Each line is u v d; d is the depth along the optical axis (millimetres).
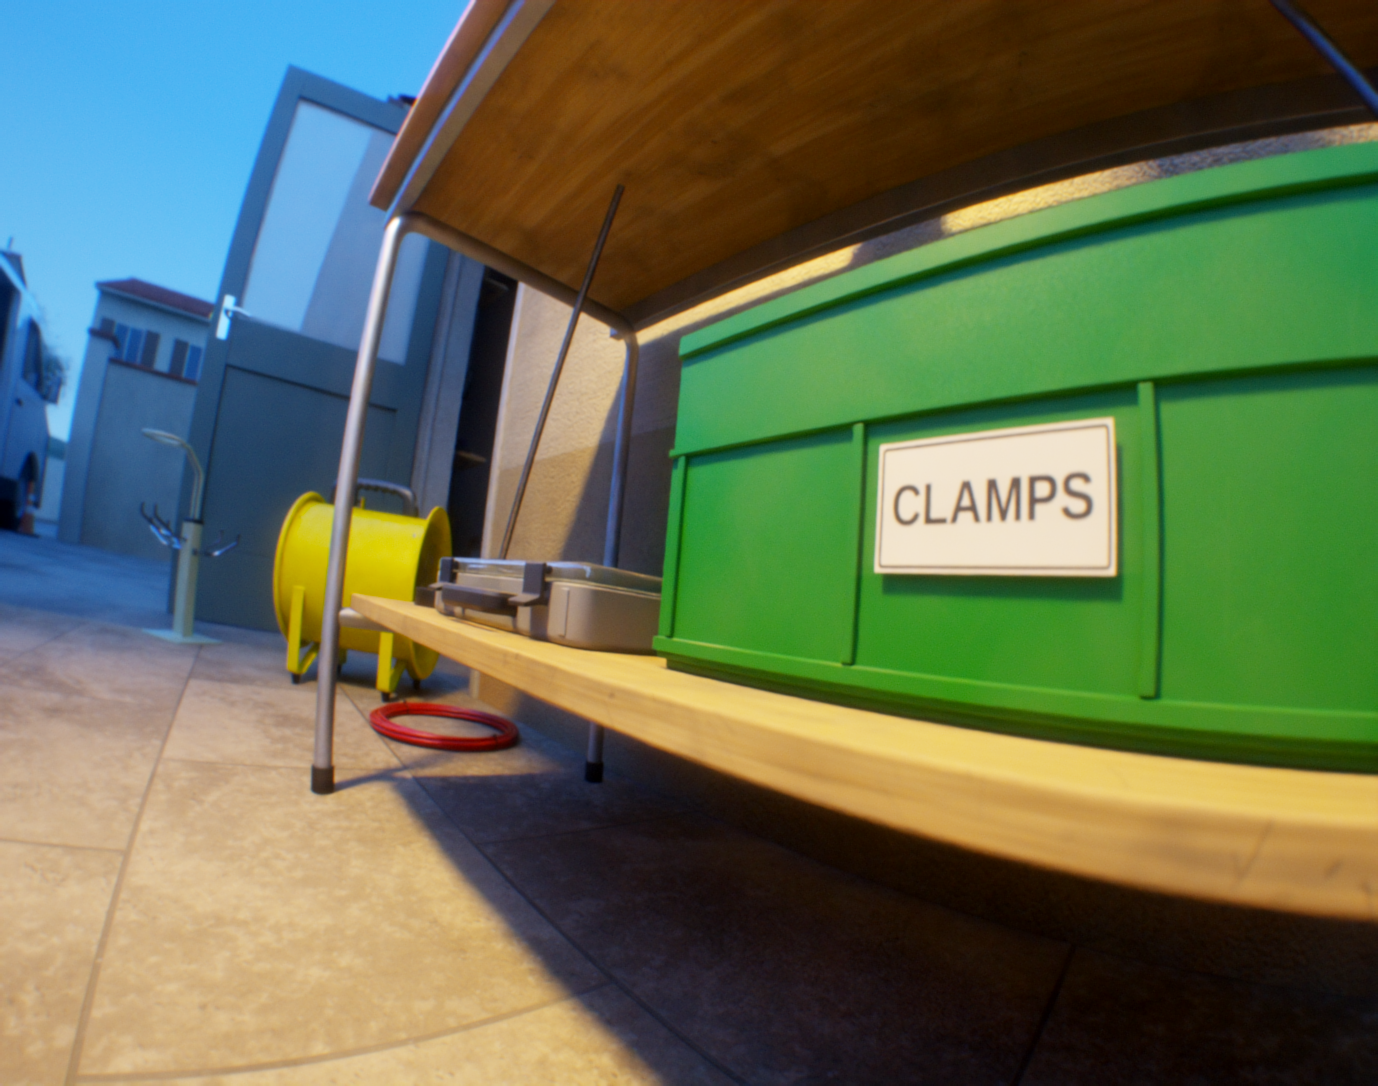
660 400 1127
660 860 700
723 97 588
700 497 334
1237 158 446
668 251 898
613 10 487
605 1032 364
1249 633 135
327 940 376
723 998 426
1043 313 198
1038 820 123
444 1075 285
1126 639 166
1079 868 114
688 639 327
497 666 332
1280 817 83
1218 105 396
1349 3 241
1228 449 145
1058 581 186
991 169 586
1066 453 185
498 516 1609
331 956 358
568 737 1220
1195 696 146
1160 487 162
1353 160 106
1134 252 172
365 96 2138
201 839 437
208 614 1782
